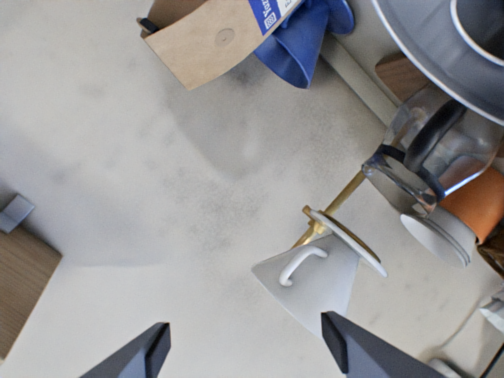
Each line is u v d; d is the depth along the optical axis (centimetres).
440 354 75.8
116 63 55.6
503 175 57.6
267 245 64.7
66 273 58.5
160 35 37.1
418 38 32.0
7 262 46.3
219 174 61.2
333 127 64.0
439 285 73.3
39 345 59.3
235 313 65.3
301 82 55.3
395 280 71.0
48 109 54.6
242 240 63.6
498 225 72.6
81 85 55.0
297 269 42.7
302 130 62.9
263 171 62.6
